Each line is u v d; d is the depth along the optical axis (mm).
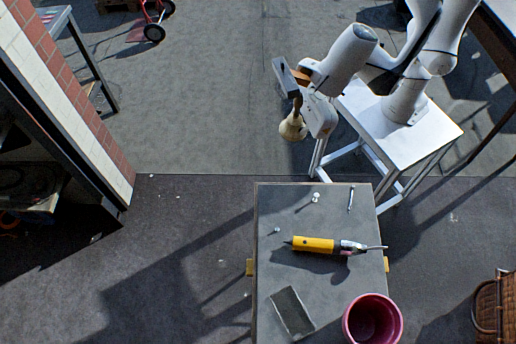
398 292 1496
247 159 1921
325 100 791
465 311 1429
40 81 952
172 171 1873
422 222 1701
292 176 1860
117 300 1464
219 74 2328
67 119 1127
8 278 1491
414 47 655
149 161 1910
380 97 1231
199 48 2505
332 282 821
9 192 1232
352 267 843
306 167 1894
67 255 1577
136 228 1675
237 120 2084
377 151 1130
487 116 2155
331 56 682
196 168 1885
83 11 2910
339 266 845
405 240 1646
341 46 654
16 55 830
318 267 844
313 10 2844
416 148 1097
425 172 1396
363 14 2836
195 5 2889
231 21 2722
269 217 923
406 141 1113
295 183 1018
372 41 630
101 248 1607
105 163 1459
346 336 650
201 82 2282
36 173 1286
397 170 1061
